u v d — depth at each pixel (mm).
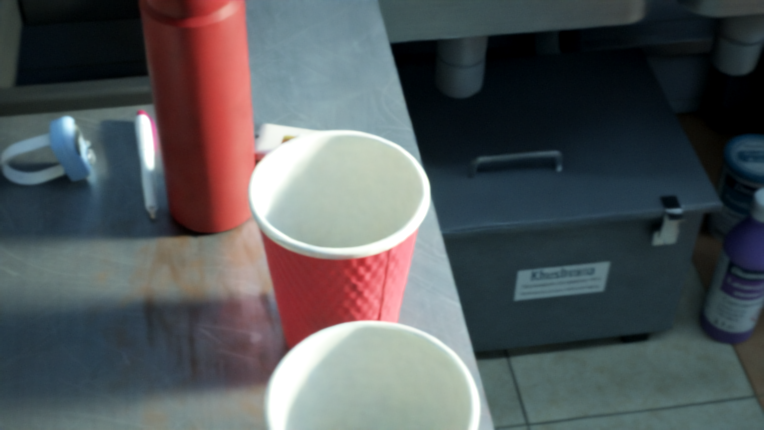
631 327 1752
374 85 829
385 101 817
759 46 1643
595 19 1354
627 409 1707
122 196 743
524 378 1744
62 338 660
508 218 1548
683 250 1649
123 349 656
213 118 657
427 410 545
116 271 698
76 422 620
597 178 1607
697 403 1720
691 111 2202
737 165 1855
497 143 1655
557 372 1753
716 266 1744
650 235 1610
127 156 770
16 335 661
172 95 647
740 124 2174
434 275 700
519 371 1753
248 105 677
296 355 516
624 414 1701
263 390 637
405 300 686
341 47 860
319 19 885
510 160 1630
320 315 603
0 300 679
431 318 676
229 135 671
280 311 634
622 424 1688
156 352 655
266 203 612
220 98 650
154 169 762
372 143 619
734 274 1702
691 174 1617
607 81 1762
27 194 743
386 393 553
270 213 620
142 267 700
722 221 1927
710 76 2145
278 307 633
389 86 829
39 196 742
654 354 1781
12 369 644
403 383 545
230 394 635
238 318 673
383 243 563
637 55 1810
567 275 1646
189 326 668
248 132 687
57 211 733
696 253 1935
